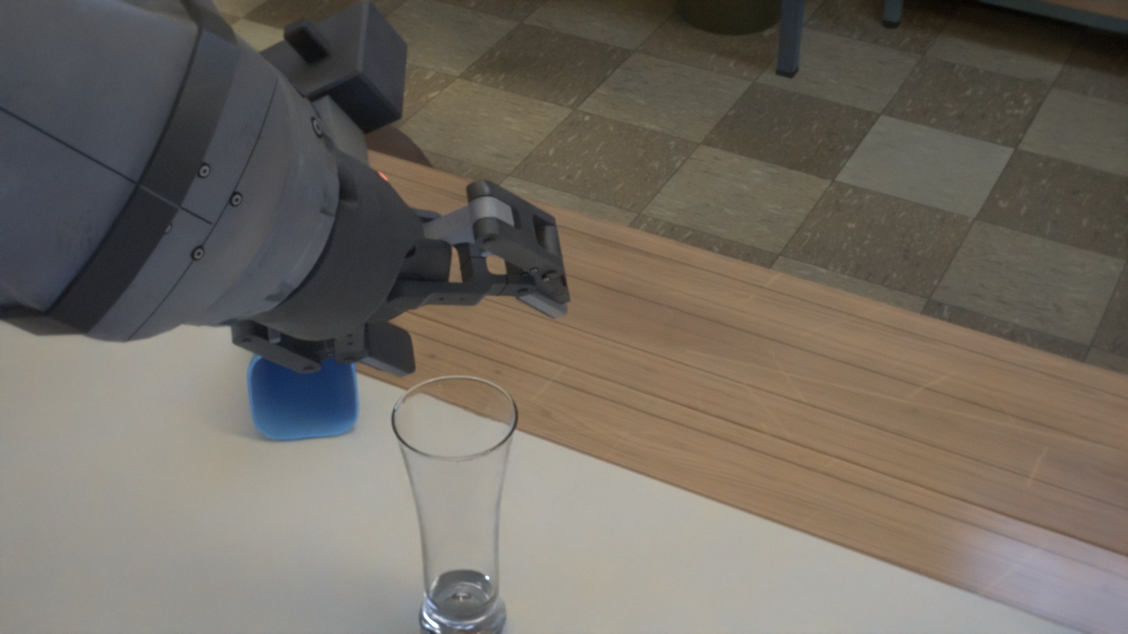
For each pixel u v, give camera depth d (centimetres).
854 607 89.7
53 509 95.3
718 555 92.7
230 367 105.6
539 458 98.9
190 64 46.7
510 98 281.8
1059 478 98.2
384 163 125.3
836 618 89.0
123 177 45.7
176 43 46.6
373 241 64.5
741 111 278.9
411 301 69.3
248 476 97.5
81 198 45.1
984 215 254.5
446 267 69.1
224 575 91.2
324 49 70.1
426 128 273.9
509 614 89.1
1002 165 265.9
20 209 44.3
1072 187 260.9
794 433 101.2
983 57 294.3
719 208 255.6
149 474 97.6
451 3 309.6
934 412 102.9
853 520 95.3
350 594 90.2
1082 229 251.6
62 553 92.5
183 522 94.5
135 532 93.8
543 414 102.5
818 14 307.0
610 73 288.9
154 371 105.2
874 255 245.9
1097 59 294.0
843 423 102.0
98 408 102.3
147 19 45.9
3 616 88.8
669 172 263.6
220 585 90.6
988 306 236.1
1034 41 299.1
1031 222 253.0
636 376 105.5
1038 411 103.0
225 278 52.0
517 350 107.5
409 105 279.8
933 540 94.0
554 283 73.9
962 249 247.2
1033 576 91.9
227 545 93.1
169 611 89.1
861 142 271.2
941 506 96.2
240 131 49.0
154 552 92.6
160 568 91.6
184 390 103.7
